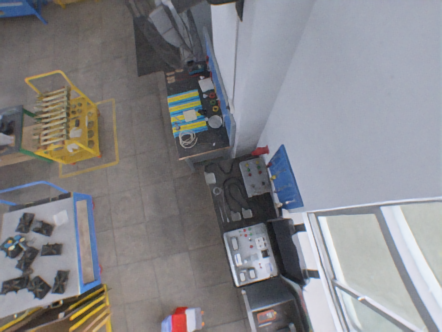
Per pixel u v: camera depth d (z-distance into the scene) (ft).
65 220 7.091
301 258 4.446
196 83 7.956
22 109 8.690
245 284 5.471
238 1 2.599
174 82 7.993
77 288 6.440
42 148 7.453
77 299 7.938
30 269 6.625
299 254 4.465
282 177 5.103
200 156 8.395
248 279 5.493
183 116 7.543
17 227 6.870
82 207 8.455
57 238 6.915
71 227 7.026
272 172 5.895
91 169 9.761
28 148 9.463
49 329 7.031
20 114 8.590
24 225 6.934
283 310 5.619
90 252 7.923
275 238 5.734
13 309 6.306
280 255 5.598
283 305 5.659
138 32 12.256
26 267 6.538
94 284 7.367
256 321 5.550
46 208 7.230
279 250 5.639
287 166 4.577
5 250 6.705
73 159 9.351
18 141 8.204
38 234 6.959
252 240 5.796
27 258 6.604
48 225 6.930
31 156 9.430
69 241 6.884
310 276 4.251
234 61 3.780
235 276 5.522
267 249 5.691
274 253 5.652
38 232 6.857
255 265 5.598
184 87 7.914
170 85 7.956
